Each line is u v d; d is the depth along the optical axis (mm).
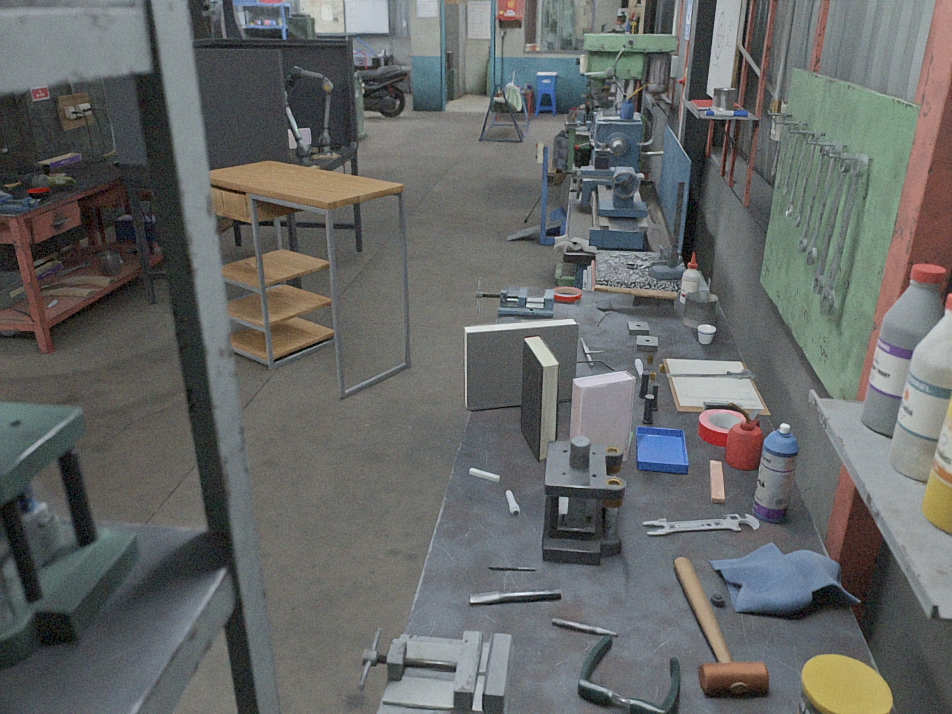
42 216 4291
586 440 1478
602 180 4252
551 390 1722
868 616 1536
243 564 750
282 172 4145
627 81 5060
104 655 630
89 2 482
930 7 1659
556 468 1481
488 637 1290
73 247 5908
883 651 1457
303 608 2563
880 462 1089
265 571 2729
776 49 2973
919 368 1008
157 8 548
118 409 3812
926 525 957
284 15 17042
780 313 2164
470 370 1954
